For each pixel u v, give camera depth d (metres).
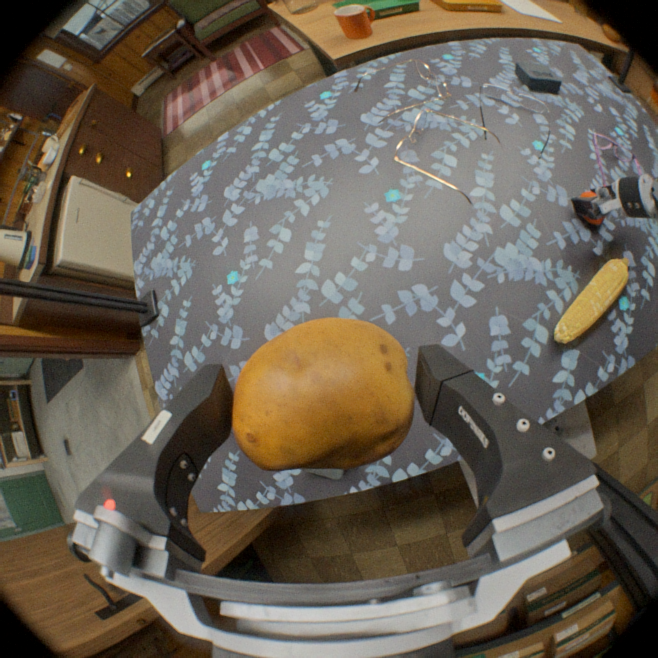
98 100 0.954
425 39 0.437
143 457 0.080
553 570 0.694
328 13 0.507
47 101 0.840
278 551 1.268
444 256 0.383
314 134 0.455
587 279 0.310
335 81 0.450
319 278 0.438
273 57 1.465
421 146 0.396
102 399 1.774
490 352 0.359
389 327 0.403
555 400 0.323
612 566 0.115
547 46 0.282
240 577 1.248
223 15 1.199
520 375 0.343
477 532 0.062
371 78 0.427
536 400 0.333
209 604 1.105
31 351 0.900
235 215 0.495
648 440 0.703
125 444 1.667
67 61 0.855
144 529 0.055
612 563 0.120
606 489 0.209
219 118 1.550
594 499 0.050
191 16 1.226
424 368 0.115
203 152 0.541
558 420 0.536
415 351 0.391
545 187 0.331
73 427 1.996
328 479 0.419
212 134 1.551
